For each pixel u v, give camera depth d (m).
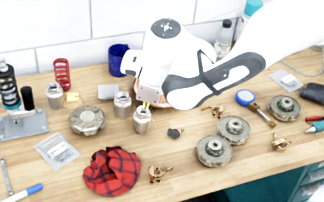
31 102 1.223
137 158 1.213
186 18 1.566
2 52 1.392
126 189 1.138
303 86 1.535
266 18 0.789
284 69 1.600
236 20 1.674
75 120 1.264
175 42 0.927
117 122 1.333
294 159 1.279
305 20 0.738
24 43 1.392
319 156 1.306
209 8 1.573
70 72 1.491
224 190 2.034
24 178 1.154
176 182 1.183
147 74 1.022
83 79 1.469
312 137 1.352
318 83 1.495
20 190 1.125
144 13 1.482
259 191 1.697
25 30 1.360
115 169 1.149
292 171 1.444
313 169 1.404
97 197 1.128
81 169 1.190
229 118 1.346
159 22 0.941
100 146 1.257
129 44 1.554
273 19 0.777
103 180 1.154
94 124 1.258
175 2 1.498
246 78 0.836
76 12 1.382
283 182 1.512
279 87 1.521
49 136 1.269
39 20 1.354
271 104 1.410
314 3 0.726
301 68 1.613
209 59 0.956
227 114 1.398
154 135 1.305
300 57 1.665
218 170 1.226
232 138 1.284
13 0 1.276
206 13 1.584
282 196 1.536
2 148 1.223
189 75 0.895
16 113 1.227
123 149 1.255
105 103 1.391
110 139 1.279
